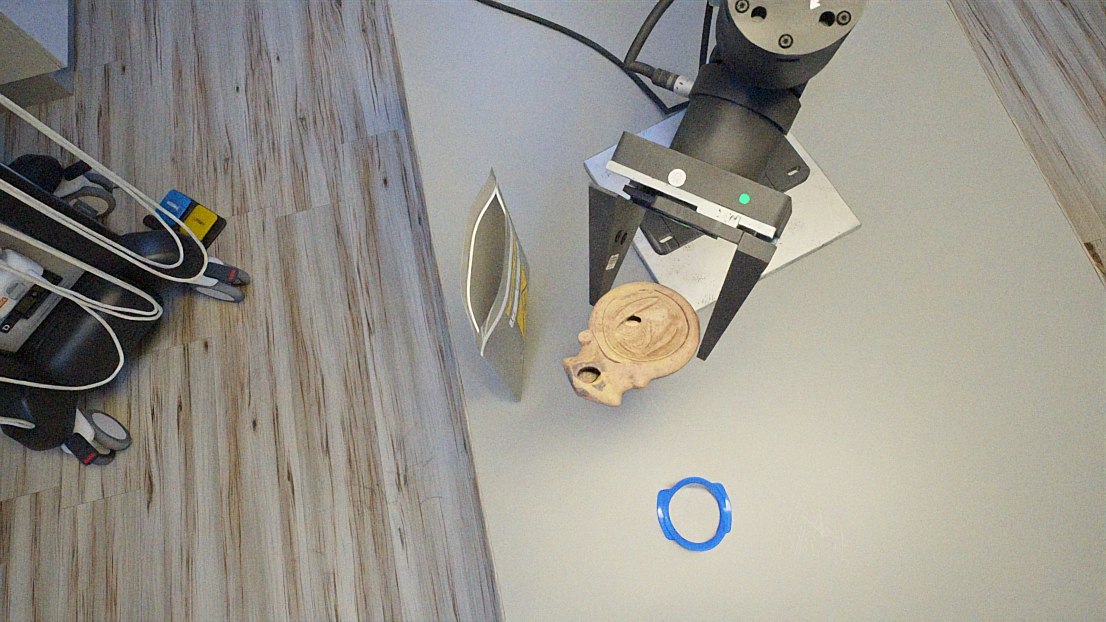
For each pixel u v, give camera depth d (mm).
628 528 648
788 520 634
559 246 751
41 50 1846
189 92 1967
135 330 1492
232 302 1732
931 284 691
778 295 705
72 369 1412
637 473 663
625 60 412
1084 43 1702
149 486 1599
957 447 639
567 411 690
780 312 699
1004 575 601
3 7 1729
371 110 1878
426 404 1589
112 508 1592
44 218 1278
